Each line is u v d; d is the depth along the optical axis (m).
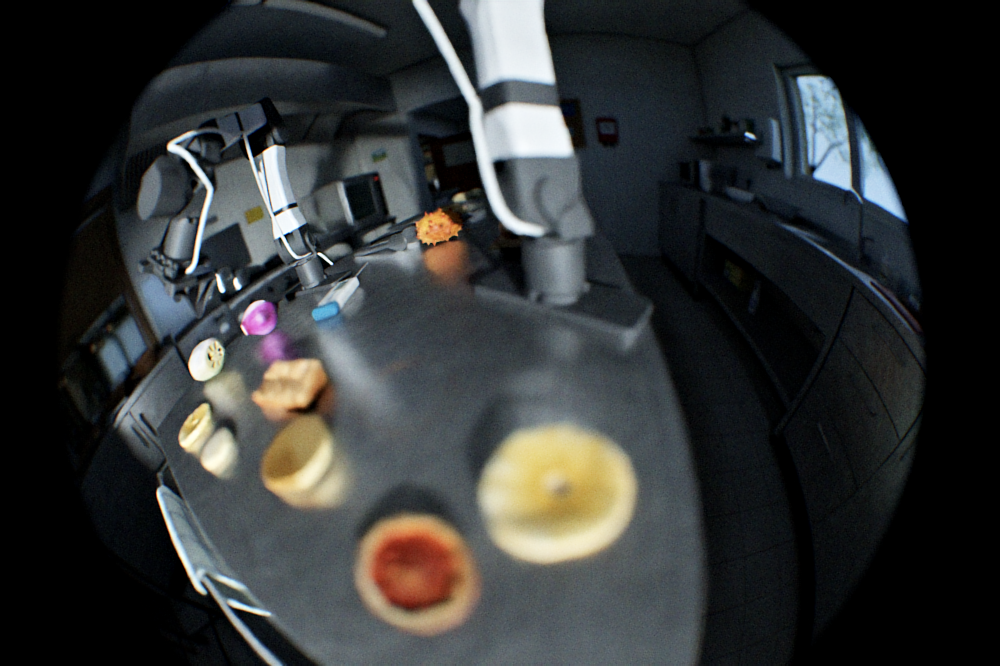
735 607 0.354
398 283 0.419
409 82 1.958
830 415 0.399
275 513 0.127
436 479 0.146
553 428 0.151
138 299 0.653
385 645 0.068
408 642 0.071
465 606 0.087
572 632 0.069
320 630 0.068
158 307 0.842
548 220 0.201
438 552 0.108
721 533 0.614
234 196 1.310
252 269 1.678
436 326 0.284
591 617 0.073
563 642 0.066
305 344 0.315
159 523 0.424
